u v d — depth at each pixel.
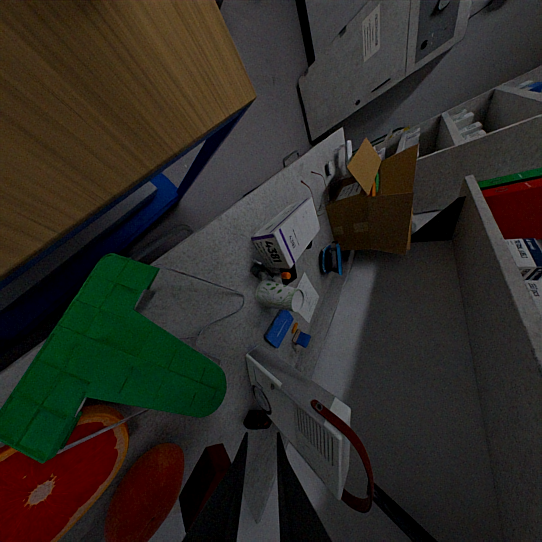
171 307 0.225
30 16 0.139
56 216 0.158
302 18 1.658
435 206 0.762
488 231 0.364
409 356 0.425
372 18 1.198
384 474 0.312
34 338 0.602
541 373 0.196
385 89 1.409
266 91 1.406
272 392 0.287
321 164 0.559
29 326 0.523
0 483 0.111
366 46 1.300
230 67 0.288
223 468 0.268
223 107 0.284
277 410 0.291
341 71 1.466
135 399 0.122
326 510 0.314
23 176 0.143
